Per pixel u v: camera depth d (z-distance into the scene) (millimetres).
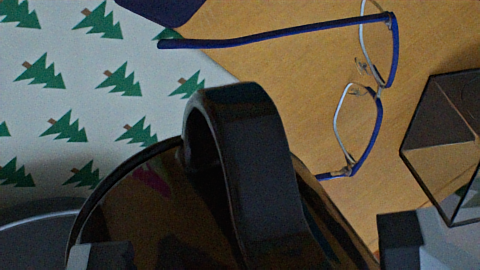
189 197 282
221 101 262
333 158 752
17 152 620
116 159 659
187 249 266
